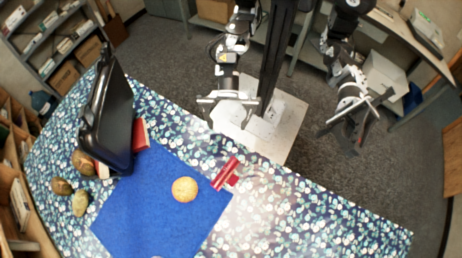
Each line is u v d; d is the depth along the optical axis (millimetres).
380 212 978
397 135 1293
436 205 848
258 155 514
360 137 208
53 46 1287
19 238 319
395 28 698
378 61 1228
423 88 1152
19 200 409
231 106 924
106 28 1684
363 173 1156
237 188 469
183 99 1523
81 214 388
